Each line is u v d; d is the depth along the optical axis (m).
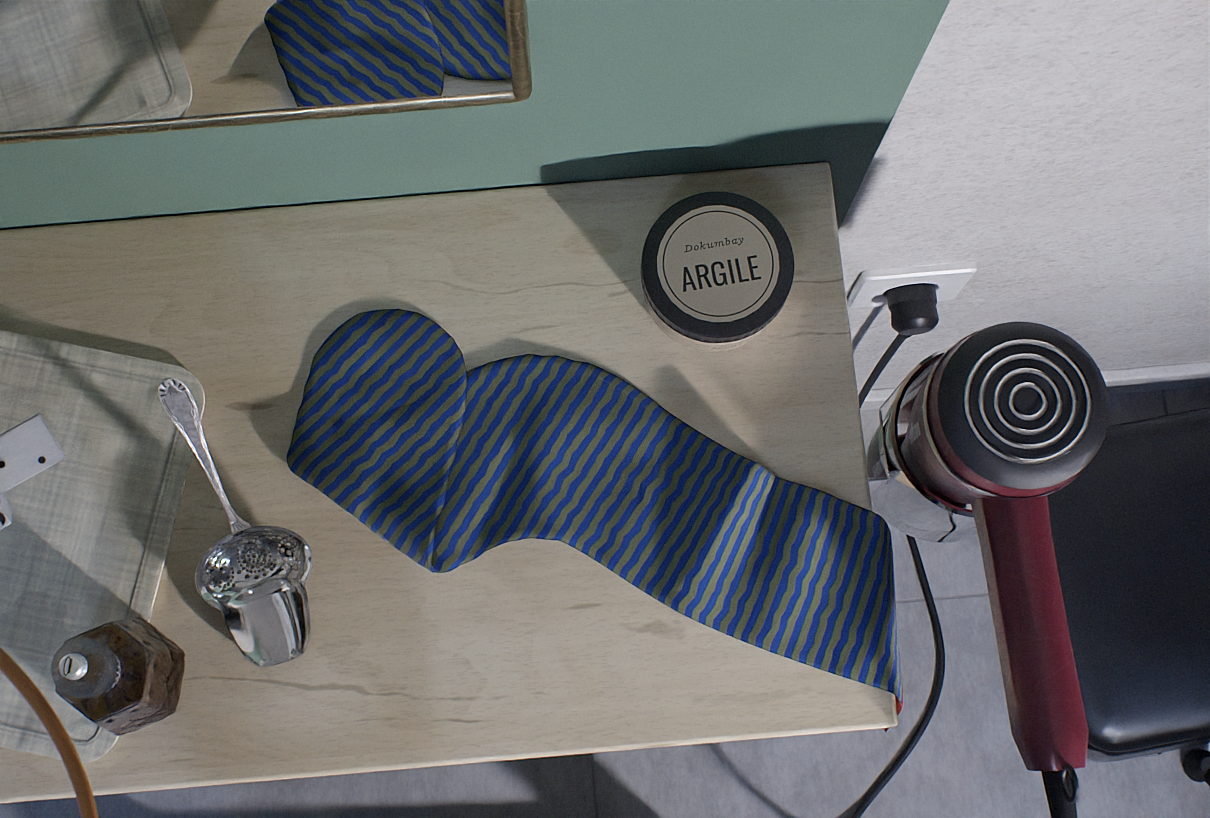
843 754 1.661
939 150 0.988
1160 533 1.598
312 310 0.910
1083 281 1.317
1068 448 0.813
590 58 0.764
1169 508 1.603
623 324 0.907
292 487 0.890
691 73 0.791
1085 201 1.111
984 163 1.018
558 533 0.877
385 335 0.903
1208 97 0.939
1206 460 1.612
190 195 0.897
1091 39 0.844
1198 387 1.733
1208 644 1.576
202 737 0.864
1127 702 1.566
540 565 0.881
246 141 0.828
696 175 0.924
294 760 0.861
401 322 0.905
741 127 0.866
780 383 0.899
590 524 0.881
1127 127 0.976
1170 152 1.027
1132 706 1.565
